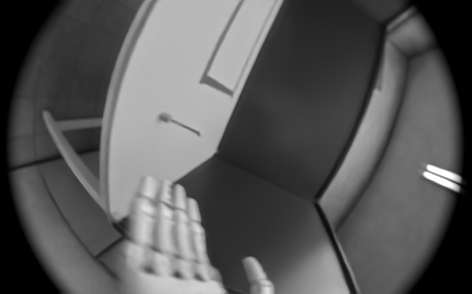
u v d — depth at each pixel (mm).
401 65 1188
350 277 313
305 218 660
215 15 288
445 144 528
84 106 611
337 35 672
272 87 836
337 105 766
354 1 542
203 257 103
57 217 270
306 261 387
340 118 775
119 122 208
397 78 1252
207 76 426
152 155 346
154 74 235
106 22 470
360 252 1106
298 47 753
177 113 375
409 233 647
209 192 585
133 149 270
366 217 1326
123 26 583
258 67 831
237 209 553
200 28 274
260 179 914
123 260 50
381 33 568
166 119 308
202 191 571
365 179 1579
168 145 402
